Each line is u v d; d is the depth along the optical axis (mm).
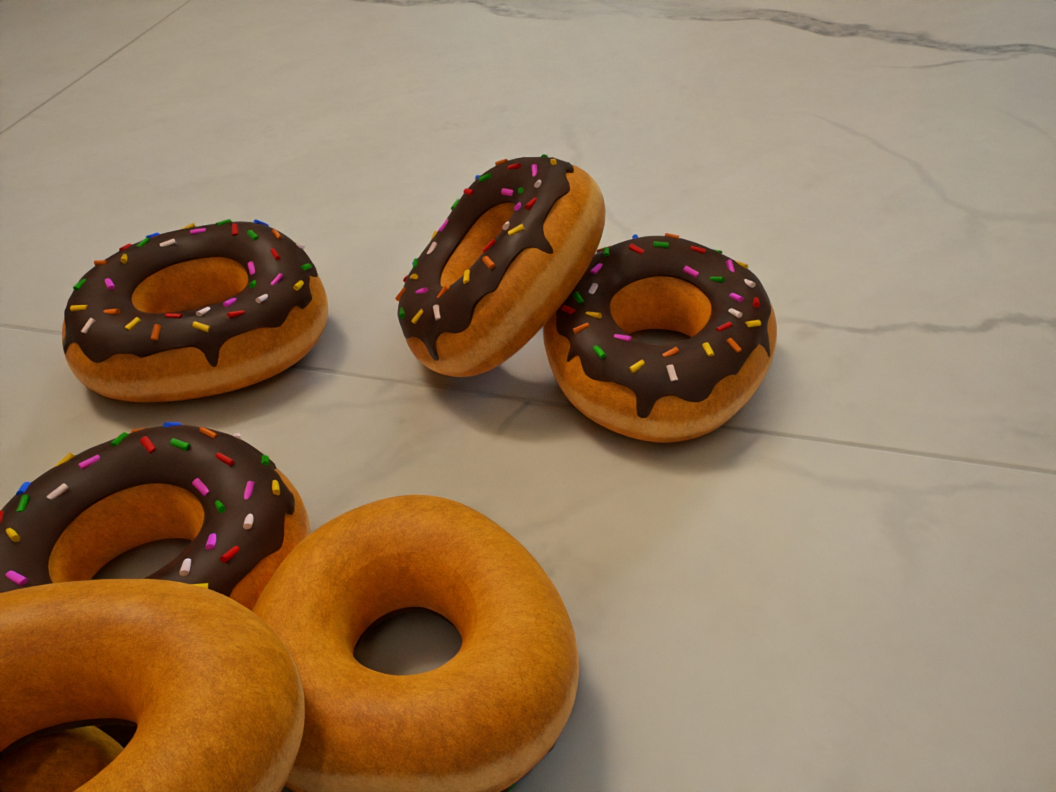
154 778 203
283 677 230
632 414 366
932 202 517
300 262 421
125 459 327
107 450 331
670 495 363
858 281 465
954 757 285
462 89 637
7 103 623
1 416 404
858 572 335
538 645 267
